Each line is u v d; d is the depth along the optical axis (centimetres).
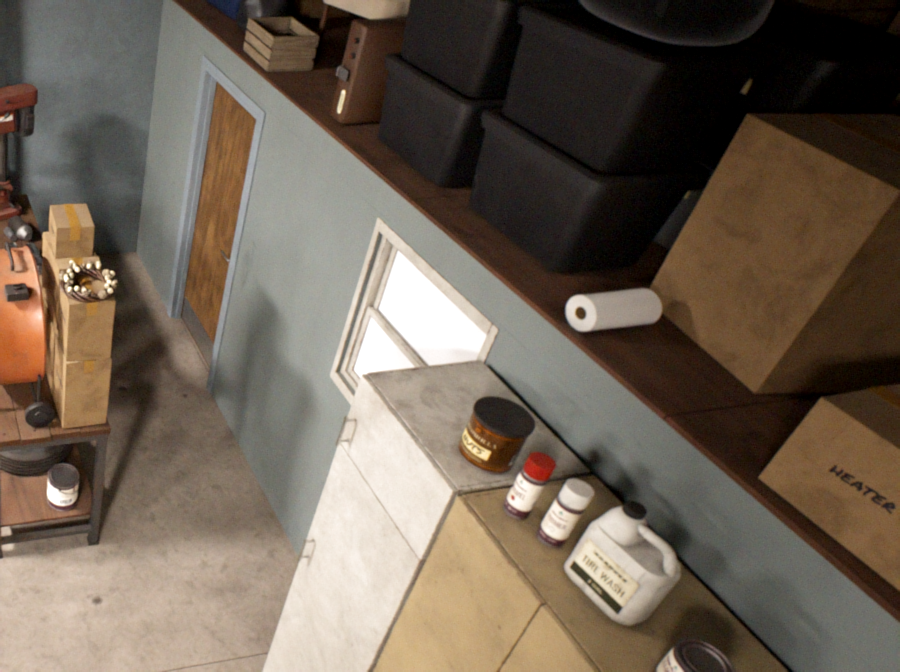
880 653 169.1
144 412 527.1
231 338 501.1
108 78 596.4
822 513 181.2
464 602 226.7
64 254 372.8
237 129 482.1
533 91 267.9
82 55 582.4
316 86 410.9
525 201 275.3
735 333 225.4
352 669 292.1
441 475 232.4
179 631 397.8
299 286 407.6
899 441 167.8
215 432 513.3
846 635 175.2
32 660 383.5
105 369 370.0
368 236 342.9
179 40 545.4
